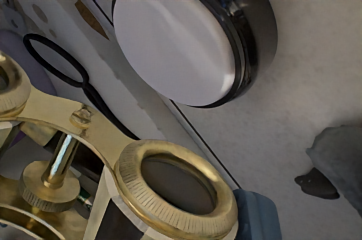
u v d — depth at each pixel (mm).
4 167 446
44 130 145
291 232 341
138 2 233
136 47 258
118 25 256
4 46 372
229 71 224
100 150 119
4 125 114
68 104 130
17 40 377
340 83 229
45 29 347
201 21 213
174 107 336
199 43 222
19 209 136
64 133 127
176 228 105
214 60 224
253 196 128
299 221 326
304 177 277
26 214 137
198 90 246
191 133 343
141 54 259
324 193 273
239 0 212
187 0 212
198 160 128
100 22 325
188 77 244
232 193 122
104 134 125
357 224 288
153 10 229
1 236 430
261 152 303
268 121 280
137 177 110
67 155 129
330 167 229
